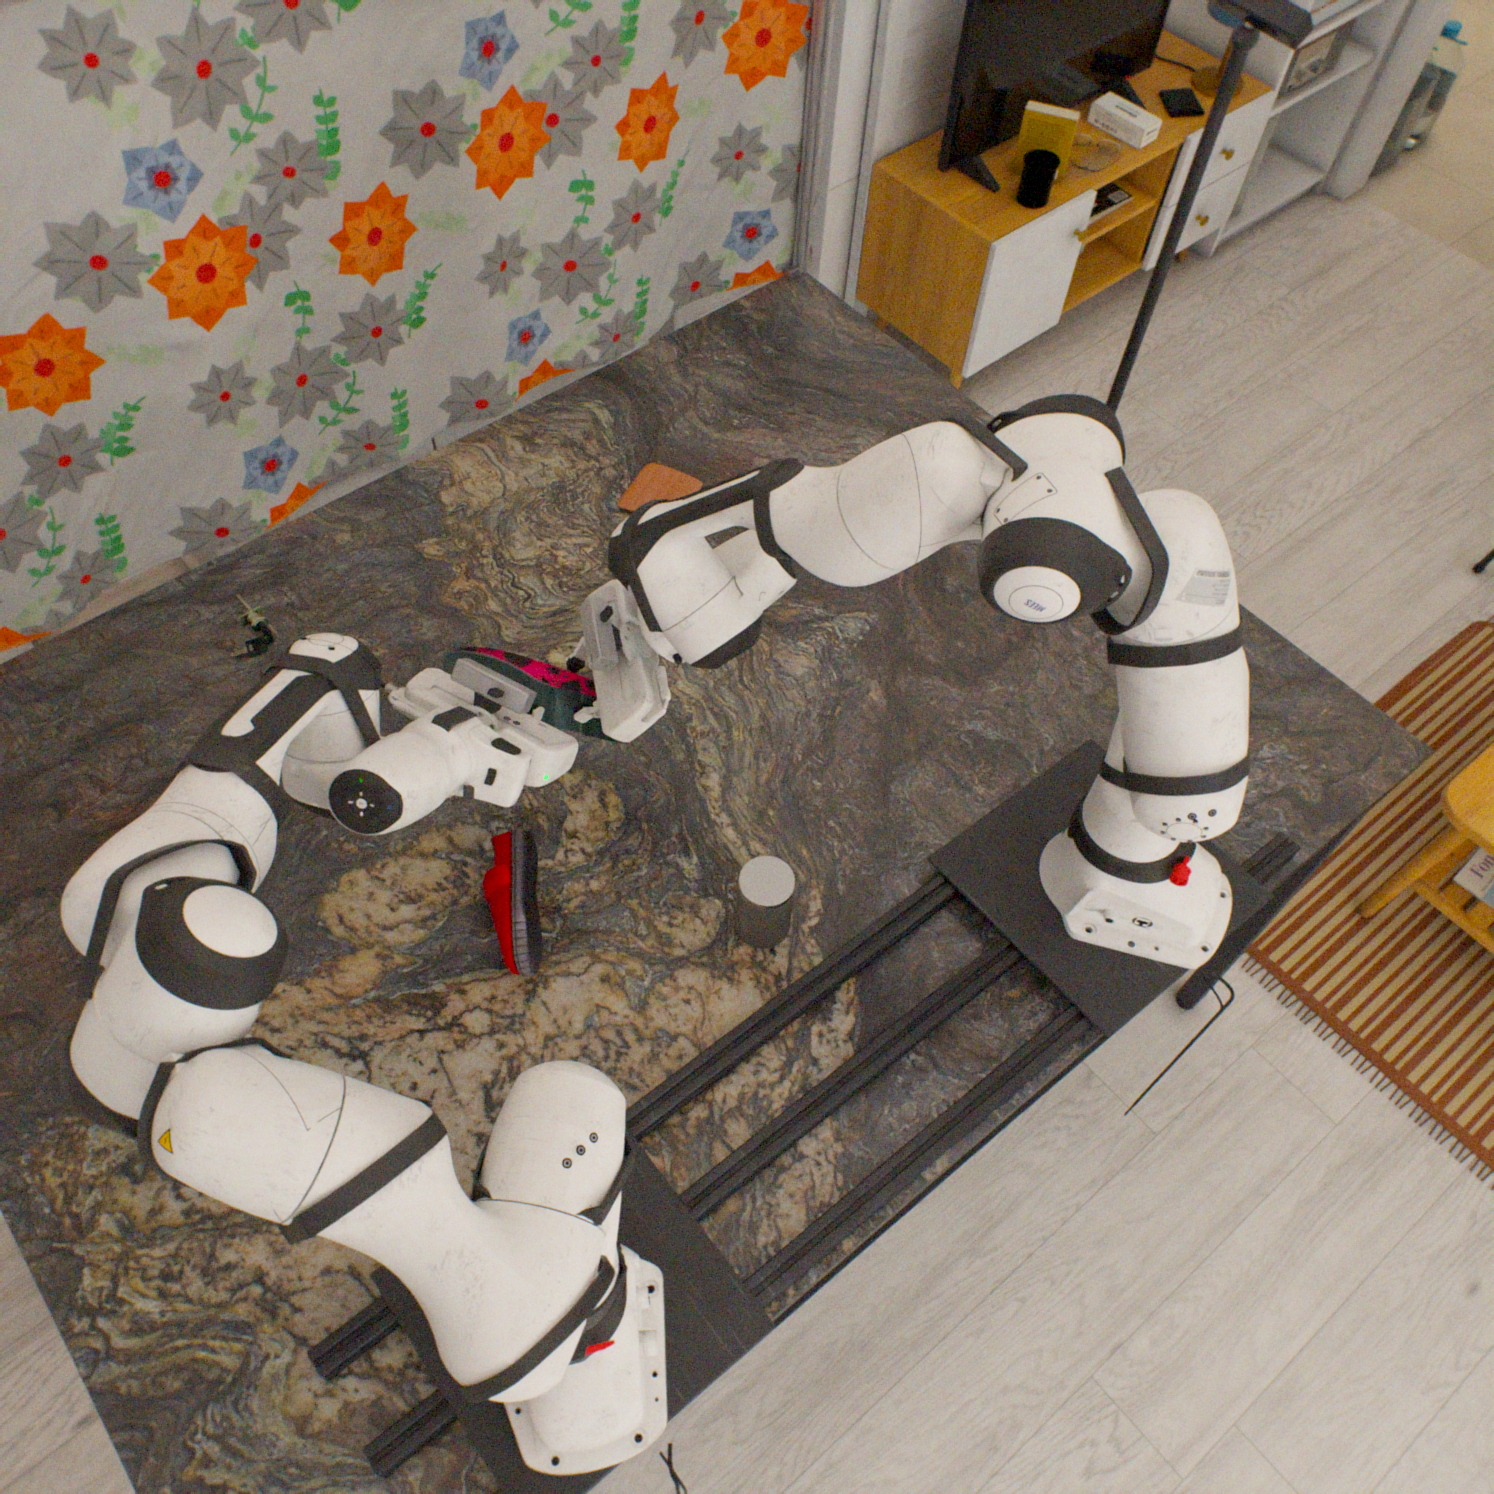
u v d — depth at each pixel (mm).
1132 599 1101
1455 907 2423
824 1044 1491
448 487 1970
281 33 1458
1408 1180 2306
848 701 1762
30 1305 2153
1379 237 3807
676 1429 2069
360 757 1229
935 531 1093
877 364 2139
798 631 1828
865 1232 1378
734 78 1931
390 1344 1311
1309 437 3342
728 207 2105
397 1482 1245
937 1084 1468
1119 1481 2040
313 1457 1255
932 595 1868
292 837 1630
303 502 1944
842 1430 2072
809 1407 2090
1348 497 3227
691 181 2025
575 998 1517
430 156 1689
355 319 1777
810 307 2216
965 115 2915
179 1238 1364
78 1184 1392
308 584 1859
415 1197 927
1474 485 3256
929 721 1745
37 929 1555
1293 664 1808
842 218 3244
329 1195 901
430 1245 931
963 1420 2083
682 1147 1424
